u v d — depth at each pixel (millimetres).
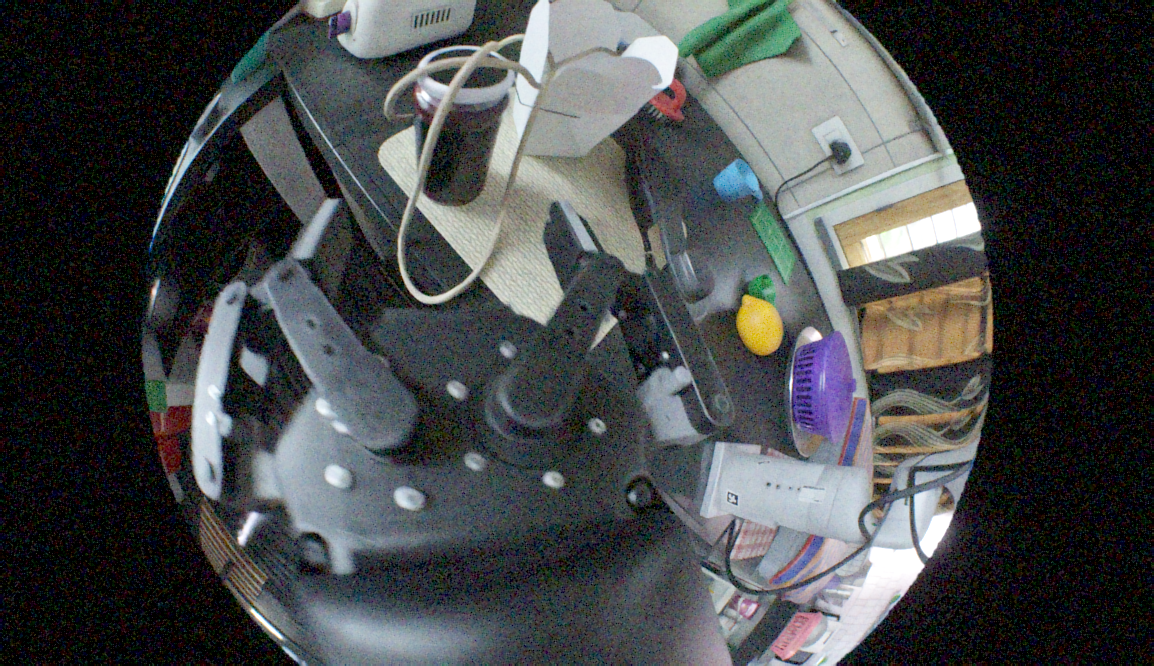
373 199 234
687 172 432
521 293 282
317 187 532
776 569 407
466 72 121
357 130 228
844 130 311
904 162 226
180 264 253
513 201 292
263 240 712
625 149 379
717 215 446
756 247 489
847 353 426
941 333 269
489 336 62
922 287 273
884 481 568
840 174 393
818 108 328
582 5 171
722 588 1207
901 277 317
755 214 509
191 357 398
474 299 268
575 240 96
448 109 135
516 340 64
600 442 55
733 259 443
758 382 429
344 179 270
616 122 261
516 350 62
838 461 483
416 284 936
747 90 418
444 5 201
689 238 401
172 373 241
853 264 502
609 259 90
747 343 389
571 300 68
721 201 461
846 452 479
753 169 558
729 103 473
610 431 57
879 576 408
